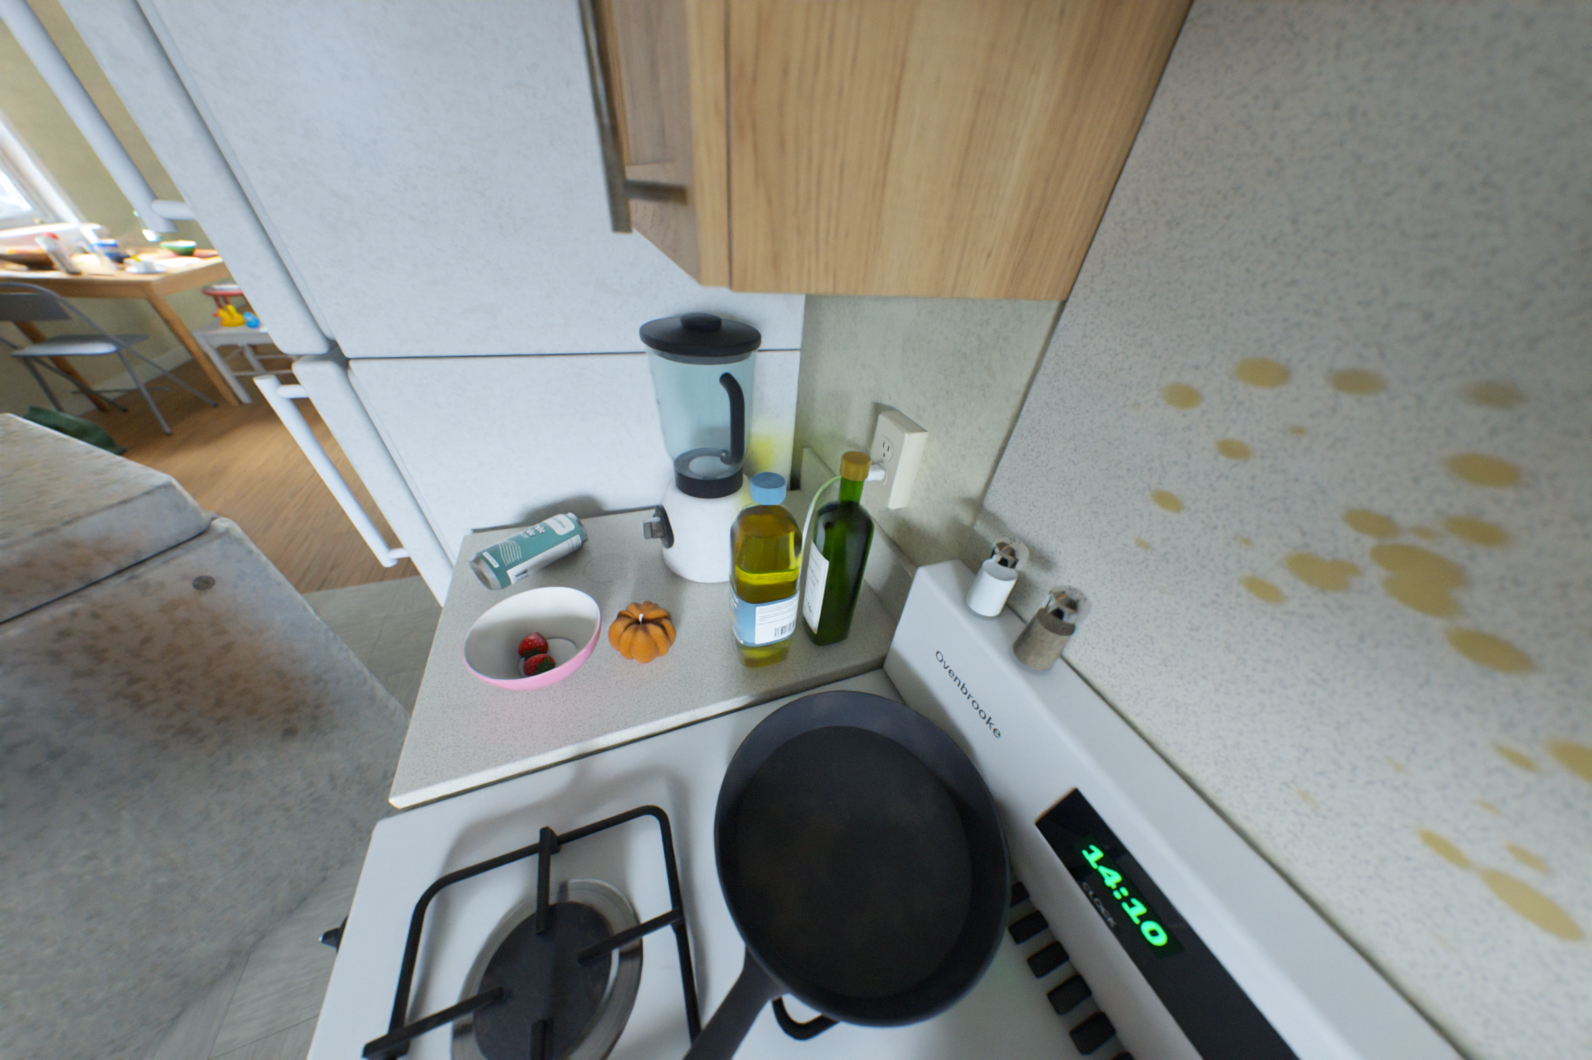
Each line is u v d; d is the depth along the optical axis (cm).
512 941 36.1
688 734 53.4
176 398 296.2
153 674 71.2
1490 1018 22.6
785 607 52.7
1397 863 24.7
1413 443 21.7
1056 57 25.6
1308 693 26.8
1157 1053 32.8
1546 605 19.2
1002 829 39.5
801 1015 35.9
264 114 44.7
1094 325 34.6
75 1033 75.3
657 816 44.9
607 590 68.6
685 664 59.2
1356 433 23.3
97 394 262.2
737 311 72.3
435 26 45.1
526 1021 32.7
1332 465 24.3
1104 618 38.1
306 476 239.4
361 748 106.5
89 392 251.5
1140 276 31.1
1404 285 21.1
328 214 50.2
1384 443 22.5
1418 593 22.3
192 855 81.6
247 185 47.7
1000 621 44.8
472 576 68.5
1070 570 40.3
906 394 59.1
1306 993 24.4
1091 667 40.1
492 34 46.7
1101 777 33.3
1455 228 19.6
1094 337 34.8
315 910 104.3
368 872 40.7
